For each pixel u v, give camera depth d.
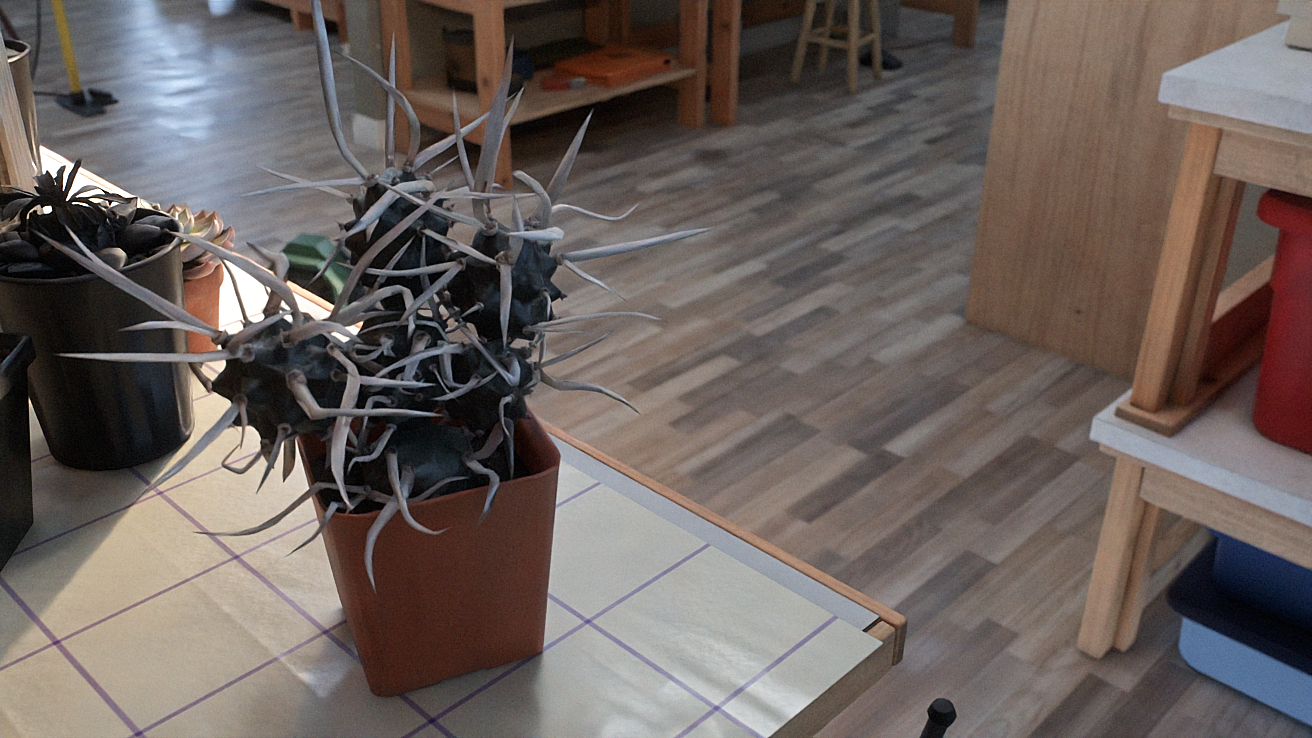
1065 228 2.679
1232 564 1.795
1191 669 1.891
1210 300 1.644
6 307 0.505
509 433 0.406
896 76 4.848
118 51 5.094
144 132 4.159
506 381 0.407
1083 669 1.890
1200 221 1.570
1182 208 1.574
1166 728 1.782
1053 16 2.537
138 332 0.521
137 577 0.482
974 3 5.153
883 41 5.341
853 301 3.036
